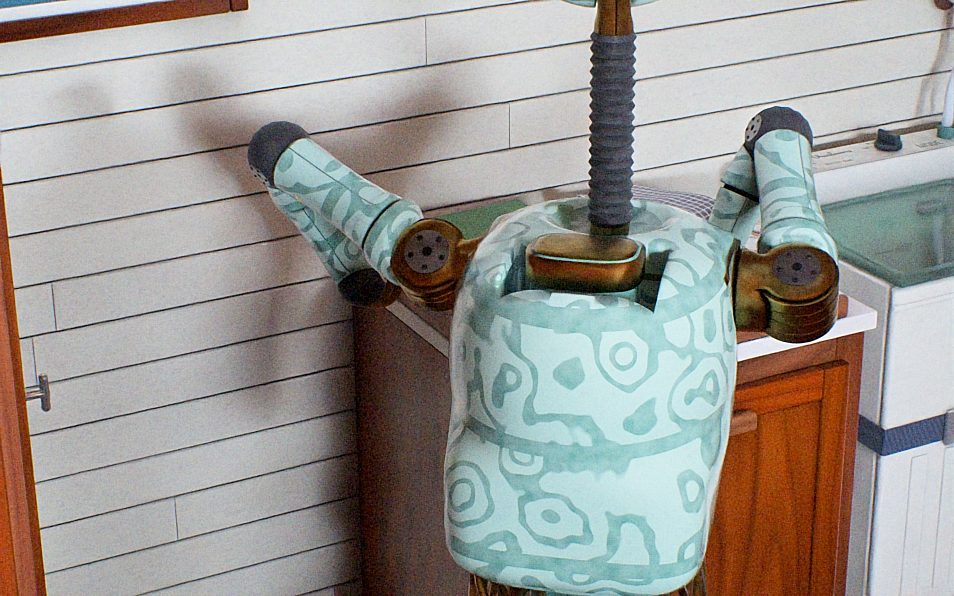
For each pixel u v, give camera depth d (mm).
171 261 2606
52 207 2500
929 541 2852
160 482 2711
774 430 2562
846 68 3033
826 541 2670
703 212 2727
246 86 2570
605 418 1767
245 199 2625
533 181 2832
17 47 2408
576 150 2849
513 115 2778
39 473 2619
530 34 2746
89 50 2453
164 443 2693
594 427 1770
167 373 2659
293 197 2118
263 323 2702
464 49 2705
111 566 2720
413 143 2717
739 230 2136
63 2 2406
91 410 2624
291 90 2602
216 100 2557
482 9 2698
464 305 1841
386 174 2713
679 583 1839
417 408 2617
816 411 2586
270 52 2569
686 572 1837
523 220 1934
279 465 2793
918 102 3126
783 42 2959
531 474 1804
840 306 2532
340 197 2065
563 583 1848
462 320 1838
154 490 2711
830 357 2586
